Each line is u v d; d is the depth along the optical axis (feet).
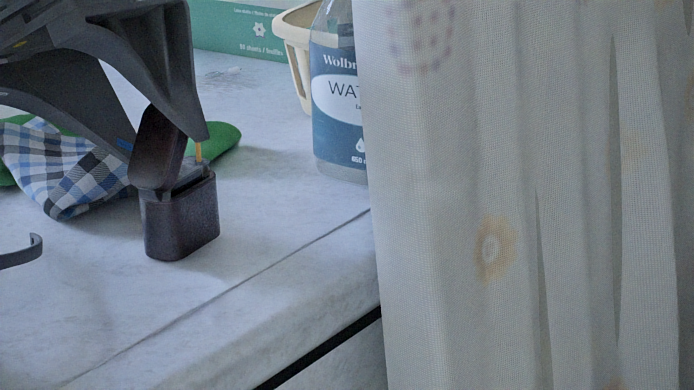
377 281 2.538
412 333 2.349
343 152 2.827
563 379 2.716
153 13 2.422
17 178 2.889
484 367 2.466
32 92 2.396
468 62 2.289
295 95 3.436
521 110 2.424
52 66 2.473
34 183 2.855
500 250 2.444
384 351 2.610
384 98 2.226
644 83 2.765
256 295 2.414
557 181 2.577
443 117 2.229
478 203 2.377
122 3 2.307
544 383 2.672
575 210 2.622
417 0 2.129
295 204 2.781
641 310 2.917
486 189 2.391
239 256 2.561
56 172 2.892
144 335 2.288
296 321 2.362
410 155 2.210
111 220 2.749
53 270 2.542
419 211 2.235
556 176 2.572
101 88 2.559
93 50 2.289
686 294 3.155
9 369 2.202
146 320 2.338
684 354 3.191
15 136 3.005
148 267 2.535
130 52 2.315
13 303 2.423
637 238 2.867
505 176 2.407
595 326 2.811
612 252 2.834
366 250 2.566
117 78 3.641
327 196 2.812
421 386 2.373
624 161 2.811
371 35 2.214
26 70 2.408
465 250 2.343
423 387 2.369
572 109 2.557
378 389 2.619
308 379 2.426
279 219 2.713
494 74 2.339
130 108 3.402
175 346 2.254
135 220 2.743
